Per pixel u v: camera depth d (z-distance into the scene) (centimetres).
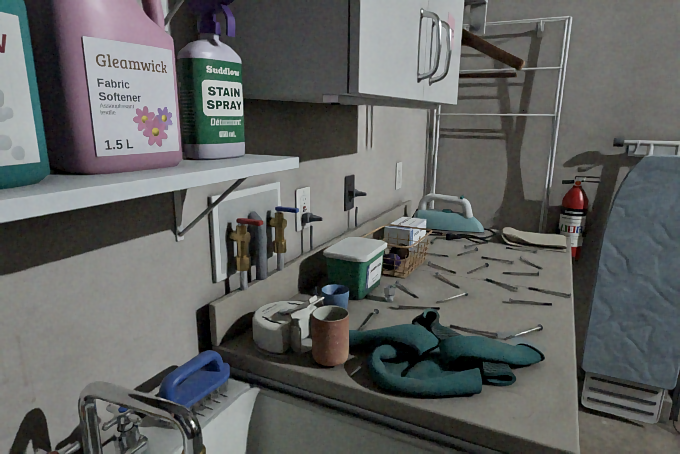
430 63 102.2
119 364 73.5
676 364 187.6
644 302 187.5
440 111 221.7
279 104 105.8
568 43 184.8
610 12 182.9
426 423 71.1
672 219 176.3
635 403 201.0
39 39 46.1
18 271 57.7
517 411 70.2
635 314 190.1
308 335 92.1
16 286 57.7
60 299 63.2
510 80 204.8
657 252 181.2
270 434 84.8
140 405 52.8
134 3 50.3
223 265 92.3
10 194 36.8
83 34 45.6
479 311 106.3
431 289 119.6
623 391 202.0
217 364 82.0
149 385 79.8
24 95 39.8
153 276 77.7
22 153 40.0
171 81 55.3
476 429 67.4
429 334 83.9
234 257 95.3
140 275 75.2
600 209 199.7
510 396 74.0
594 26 186.4
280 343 84.6
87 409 59.0
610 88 188.5
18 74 39.2
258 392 83.8
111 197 42.9
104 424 62.6
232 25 63.4
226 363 85.6
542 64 197.7
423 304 110.0
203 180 53.8
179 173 50.9
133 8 49.8
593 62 189.2
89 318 67.6
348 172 145.0
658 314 186.2
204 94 63.7
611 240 187.5
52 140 48.7
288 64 73.4
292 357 85.3
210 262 90.5
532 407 71.2
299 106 113.8
